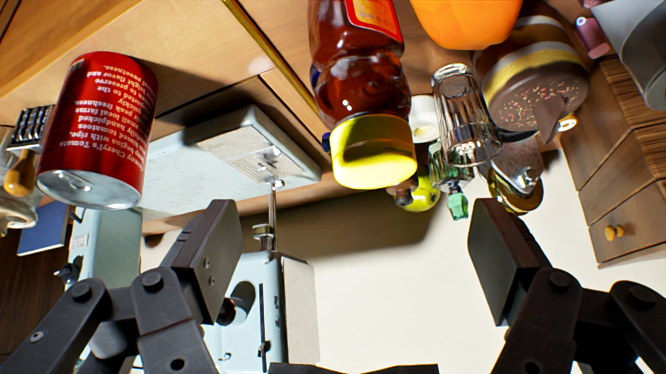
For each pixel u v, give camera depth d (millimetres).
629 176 286
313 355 344
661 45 142
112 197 272
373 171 169
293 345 311
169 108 342
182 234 105
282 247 645
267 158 405
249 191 493
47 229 516
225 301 309
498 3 158
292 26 262
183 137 366
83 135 225
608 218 344
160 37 254
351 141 161
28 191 276
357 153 157
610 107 295
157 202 506
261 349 294
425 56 303
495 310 90
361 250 587
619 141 293
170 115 353
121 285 467
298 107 364
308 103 351
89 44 246
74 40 250
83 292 73
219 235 103
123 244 489
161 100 328
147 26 241
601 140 329
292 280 340
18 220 340
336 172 169
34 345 60
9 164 312
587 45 248
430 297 520
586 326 66
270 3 239
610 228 319
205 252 93
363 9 184
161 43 260
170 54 273
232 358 308
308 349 337
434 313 510
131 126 256
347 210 621
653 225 261
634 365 69
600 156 338
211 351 322
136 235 518
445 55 302
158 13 232
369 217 601
